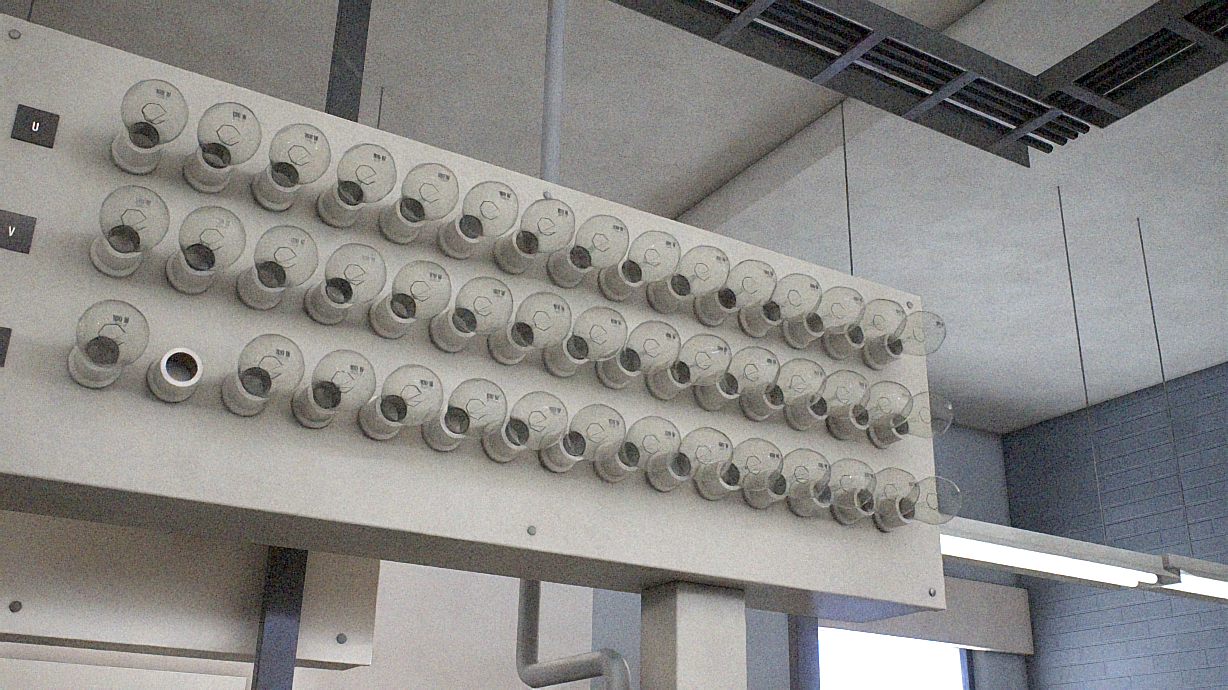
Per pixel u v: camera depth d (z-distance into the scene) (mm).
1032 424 6089
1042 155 3708
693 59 3286
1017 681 5757
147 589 1350
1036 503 5969
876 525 1535
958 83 2500
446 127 3628
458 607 4408
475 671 4364
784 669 5075
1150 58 2438
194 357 1109
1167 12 2312
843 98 3445
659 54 3268
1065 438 5901
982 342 5104
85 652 3727
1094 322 4885
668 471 1347
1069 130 2689
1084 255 4332
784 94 3432
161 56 3322
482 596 4470
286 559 1389
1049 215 4061
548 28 2034
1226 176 3802
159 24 3190
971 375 5467
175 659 3855
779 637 5114
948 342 5112
